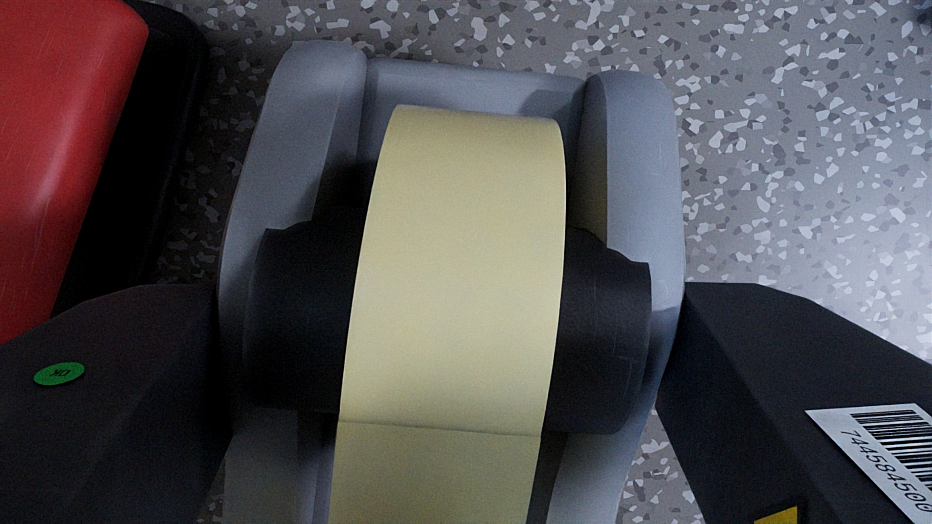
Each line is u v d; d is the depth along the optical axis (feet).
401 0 0.566
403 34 0.571
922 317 0.617
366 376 0.230
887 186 0.595
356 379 0.230
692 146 0.588
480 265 0.233
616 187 0.321
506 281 0.232
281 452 0.342
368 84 0.384
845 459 0.213
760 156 0.590
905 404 0.238
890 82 0.578
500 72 0.389
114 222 0.576
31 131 0.430
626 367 0.288
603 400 0.295
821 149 0.589
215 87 0.580
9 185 0.428
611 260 0.301
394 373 0.230
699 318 0.296
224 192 0.597
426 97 0.384
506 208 0.243
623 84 0.357
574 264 0.298
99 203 0.573
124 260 0.582
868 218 0.600
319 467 0.399
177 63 0.551
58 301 0.589
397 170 0.249
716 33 0.570
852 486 0.202
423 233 0.236
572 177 0.392
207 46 0.561
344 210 0.317
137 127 0.524
